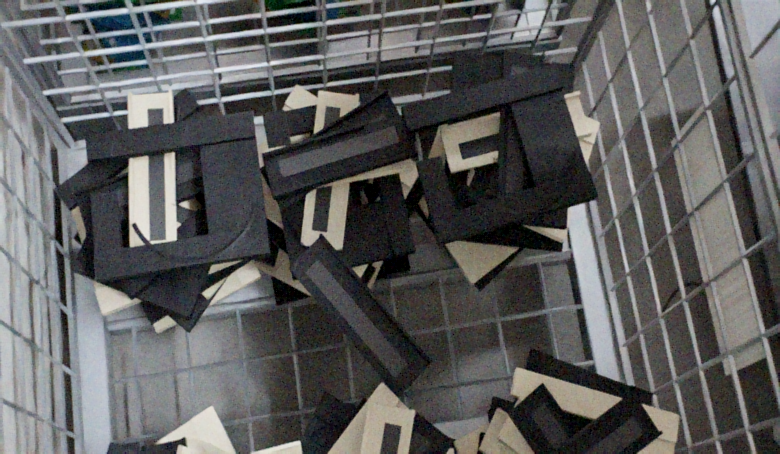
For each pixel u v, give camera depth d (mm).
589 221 1070
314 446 881
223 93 1107
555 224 901
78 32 1104
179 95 921
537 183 858
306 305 1135
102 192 839
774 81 980
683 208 1186
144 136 850
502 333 1040
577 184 856
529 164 862
